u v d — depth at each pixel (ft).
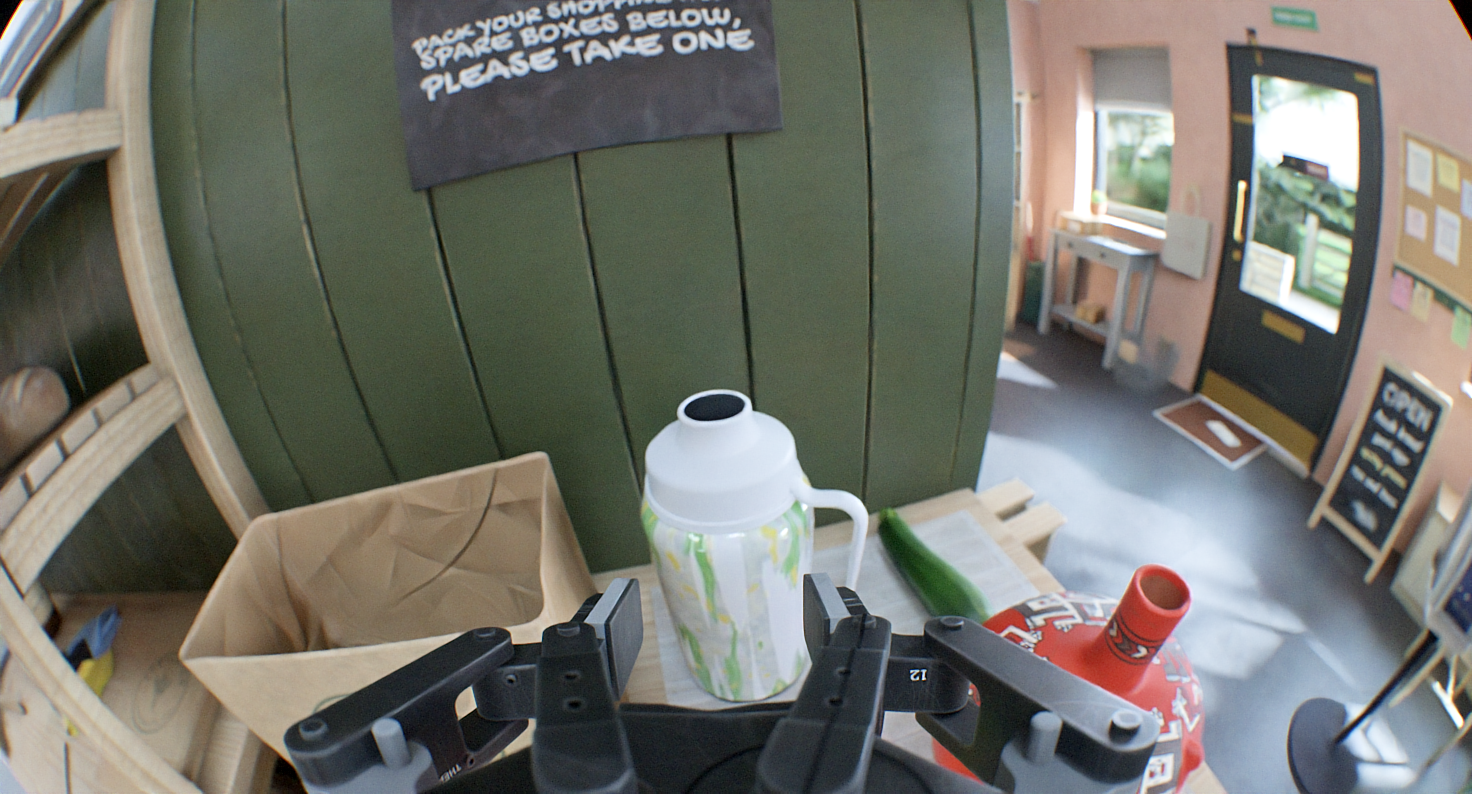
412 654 0.660
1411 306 2.173
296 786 1.398
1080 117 8.231
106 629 0.912
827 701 0.216
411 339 1.233
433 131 0.983
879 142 1.263
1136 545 4.576
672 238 1.285
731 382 1.527
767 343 1.492
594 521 1.658
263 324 1.067
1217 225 5.817
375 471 1.383
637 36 0.993
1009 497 3.684
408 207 1.068
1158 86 6.173
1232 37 3.721
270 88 0.762
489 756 0.270
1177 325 7.386
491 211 1.137
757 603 1.019
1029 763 0.186
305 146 0.889
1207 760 2.244
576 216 1.200
